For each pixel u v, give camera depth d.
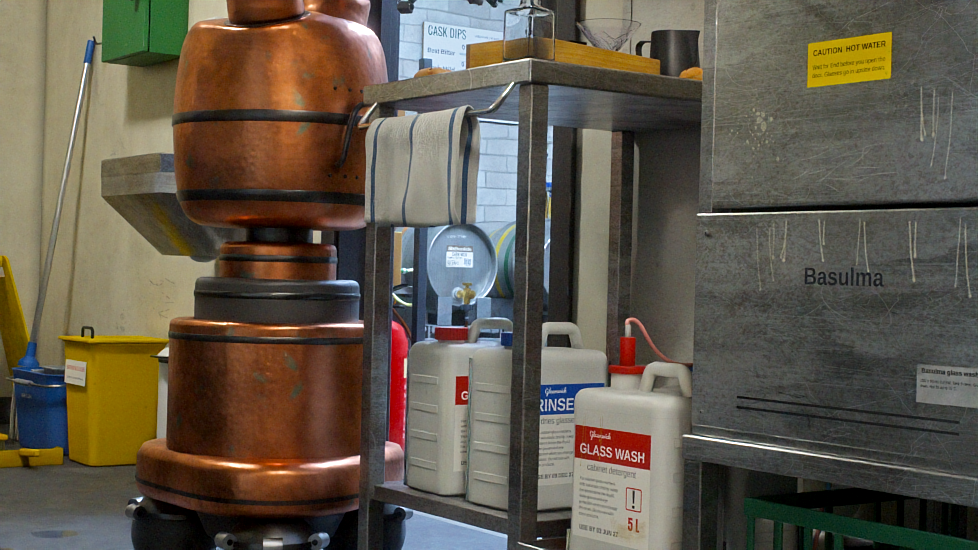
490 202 6.732
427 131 2.261
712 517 1.867
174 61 4.606
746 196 1.804
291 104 2.635
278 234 2.762
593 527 2.036
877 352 1.636
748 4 1.809
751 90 1.802
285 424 2.632
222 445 2.637
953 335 1.556
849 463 1.658
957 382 1.550
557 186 3.012
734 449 1.803
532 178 2.152
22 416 4.810
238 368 2.631
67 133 5.356
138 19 4.484
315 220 2.683
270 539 2.524
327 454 2.665
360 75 2.707
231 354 2.634
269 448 2.628
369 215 2.390
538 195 2.159
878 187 1.641
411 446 2.459
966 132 1.549
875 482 1.628
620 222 2.796
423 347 2.439
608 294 2.816
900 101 1.619
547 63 2.158
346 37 2.694
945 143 1.570
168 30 4.492
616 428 2.005
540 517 2.204
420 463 2.432
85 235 5.186
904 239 1.610
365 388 2.505
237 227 2.804
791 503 1.913
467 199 2.233
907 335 1.604
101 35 5.110
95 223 5.112
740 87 1.817
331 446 2.670
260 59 2.635
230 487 2.565
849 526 1.733
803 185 1.730
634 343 2.080
